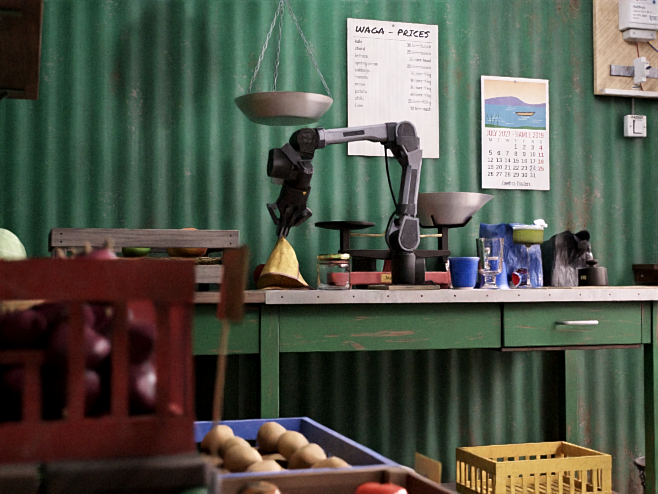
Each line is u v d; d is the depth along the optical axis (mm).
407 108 3020
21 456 755
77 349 773
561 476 2687
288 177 2486
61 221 2708
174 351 879
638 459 3012
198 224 2822
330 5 2959
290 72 2920
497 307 2523
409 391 2999
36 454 759
